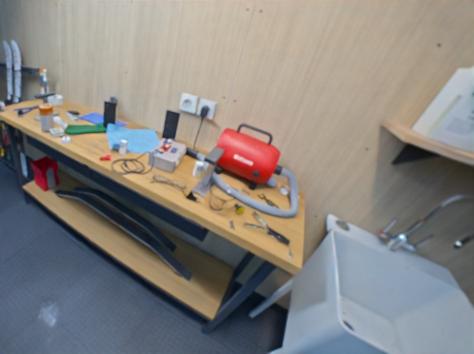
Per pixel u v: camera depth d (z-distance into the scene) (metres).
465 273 0.606
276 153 0.799
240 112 0.945
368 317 0.772
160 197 0.818
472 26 0.397
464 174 0.524
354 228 0.805
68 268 1.501
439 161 0.556
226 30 0.809
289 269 0.613
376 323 0.749
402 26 0.487
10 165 2.302
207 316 1.097
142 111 1.273
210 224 0.733
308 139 0.812
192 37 0.905
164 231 1.574
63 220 1.600
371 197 0.739
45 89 1.535
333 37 0.608
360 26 0.550
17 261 1.488
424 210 0.633
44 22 1.375
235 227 0.711
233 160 0.869
